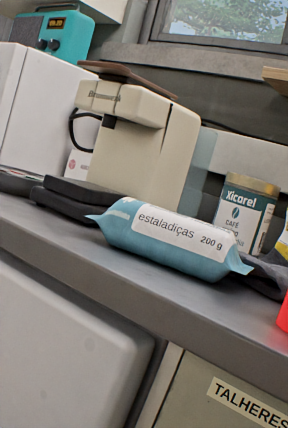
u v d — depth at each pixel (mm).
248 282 545
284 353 332
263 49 989
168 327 406
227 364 362
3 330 564
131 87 662
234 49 1042
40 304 522
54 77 948
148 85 709
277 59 962
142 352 446
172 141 733
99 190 689
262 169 882
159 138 713
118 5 1189
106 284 460
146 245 534
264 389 336
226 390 397
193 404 420
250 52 1011
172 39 1173
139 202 559
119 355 440
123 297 444
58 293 522
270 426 362
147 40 1229
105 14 1168
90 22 1096
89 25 1096
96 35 1284
